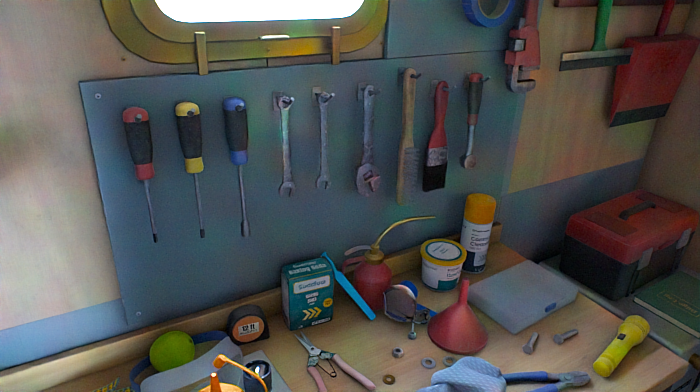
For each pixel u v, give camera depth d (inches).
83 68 26.79
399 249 44.92
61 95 26.75
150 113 28.91
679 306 47.79
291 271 36.67
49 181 28.09
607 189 59.29
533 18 39.24
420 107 39.04
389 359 35.59
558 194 54.44
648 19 50.50
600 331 39.20
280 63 32.35
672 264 53.50
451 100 40.41
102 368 33.46
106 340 33.35
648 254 48.03
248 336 35.93
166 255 32.90
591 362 36.14
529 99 46.01
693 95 54.83
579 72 48.18
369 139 36.10
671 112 57.13
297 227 37.47
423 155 41.19
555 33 44.37
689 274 54.08
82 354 32.33
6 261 28.56
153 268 32.79
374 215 41.00
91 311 32.34
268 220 35.91
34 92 26.07
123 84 27.59
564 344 37.71
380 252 39.83
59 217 29.10
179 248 33.18
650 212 52.02
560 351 37.02
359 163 36.86
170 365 32.32
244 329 35.51
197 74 29.42
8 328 30.08
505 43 41.01
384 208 41.27
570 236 52.80
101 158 28.50
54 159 27.78
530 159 49.55
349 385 33.32
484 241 44.22
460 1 37.05
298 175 35.73
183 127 28.61
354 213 39.81
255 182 34.17
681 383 46.88
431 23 36.49
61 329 31.78
